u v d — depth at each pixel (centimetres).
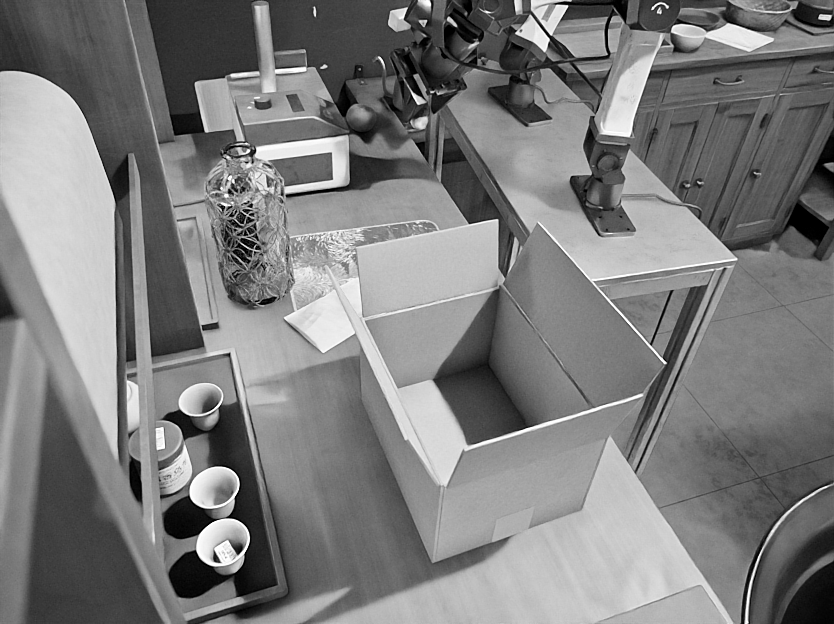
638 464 160.5
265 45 128.3
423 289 85.9
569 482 76.4
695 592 74.3
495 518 75.4
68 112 64.3
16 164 52.5
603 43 209.7
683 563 77.9
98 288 56.5
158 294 91.9
